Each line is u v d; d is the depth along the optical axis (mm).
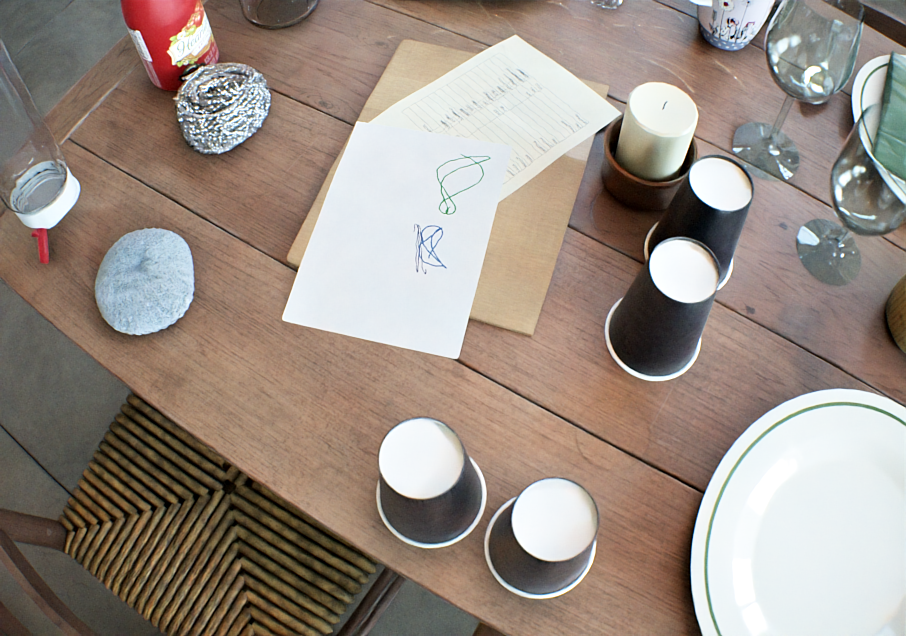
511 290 605
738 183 528
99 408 1367
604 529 518
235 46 758
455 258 620
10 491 1285
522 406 564
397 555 515
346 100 712
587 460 542
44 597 606
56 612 594
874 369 561
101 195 674
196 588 775
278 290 618
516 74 712
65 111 733
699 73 717
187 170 682
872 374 559
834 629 457
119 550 799
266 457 552
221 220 653
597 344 585
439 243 628
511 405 565
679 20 755
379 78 724
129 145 702
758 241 623
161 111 720
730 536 490
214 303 615
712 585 472
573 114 687
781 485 515
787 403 528
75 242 651
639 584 497
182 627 755
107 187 678
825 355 570
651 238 613
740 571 482
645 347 539
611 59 727
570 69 721
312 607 767
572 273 615
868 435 517
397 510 466
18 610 1168
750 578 484
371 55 740
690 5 767
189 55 694
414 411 566
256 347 595
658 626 481
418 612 1181
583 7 765
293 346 594
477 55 726
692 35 744
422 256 623
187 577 782
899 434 512
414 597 1194
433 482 438
